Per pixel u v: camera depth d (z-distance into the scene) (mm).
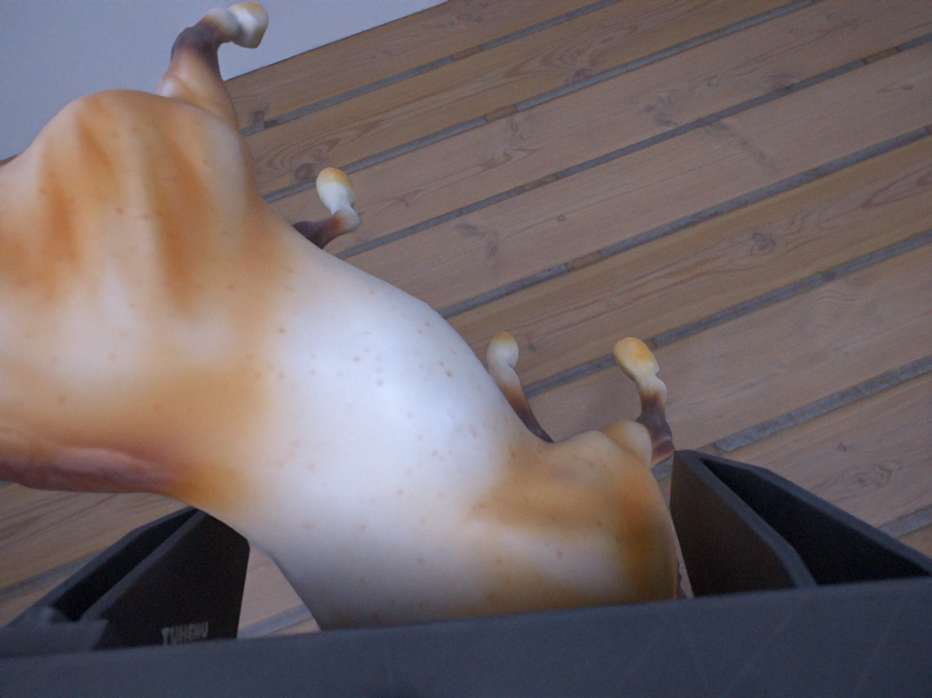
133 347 79
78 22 304
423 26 357
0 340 73
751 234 280
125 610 81
